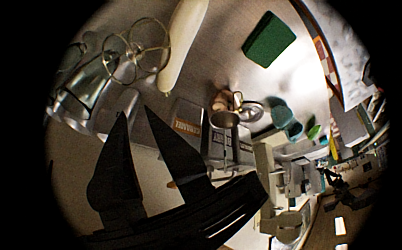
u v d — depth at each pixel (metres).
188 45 0.154
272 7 0.096
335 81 0.909
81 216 0.141
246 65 0.226
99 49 0.124
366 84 0.151
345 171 3.650
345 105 0.313
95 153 0.284
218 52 0.200
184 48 0.154
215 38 0.170
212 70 0.243
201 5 0.087
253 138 0.564
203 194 0.058
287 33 0.124
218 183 0.613
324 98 0.275
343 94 0.263
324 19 0.081
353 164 3.322
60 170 0.135
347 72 0.173
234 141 0.425
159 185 0.422
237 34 0.160
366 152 1.009
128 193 0.067
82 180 0.208
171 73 0.195
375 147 0.631
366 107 0.730
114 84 0.239
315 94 0.270
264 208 0.419
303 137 0.574
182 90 0.300
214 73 0.252
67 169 0.166
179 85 0.283
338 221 1.190
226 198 0.062
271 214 0.391
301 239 1.061
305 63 0.187
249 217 0.054
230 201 0.062
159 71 0.177
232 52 0.199
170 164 0.053
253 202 0.069
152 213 0.351
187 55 0.204
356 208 0.126
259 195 0.069
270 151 0.548
